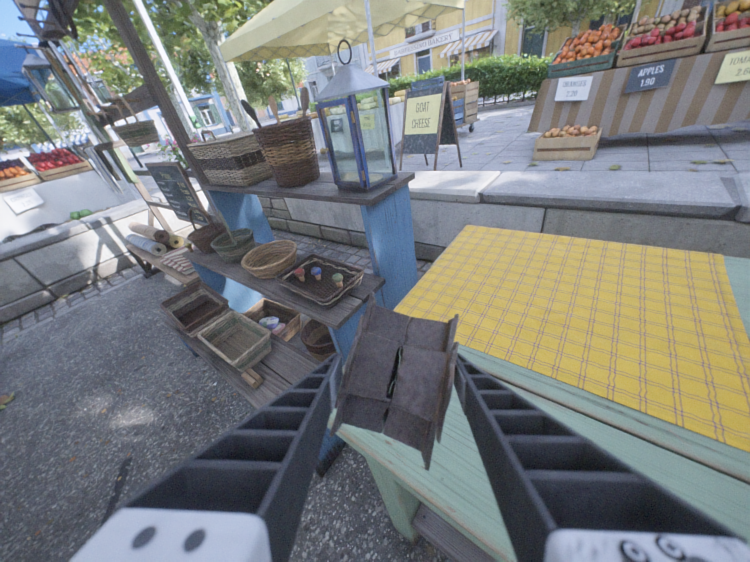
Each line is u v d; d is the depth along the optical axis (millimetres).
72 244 2387
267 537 67
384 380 146
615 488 72
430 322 172
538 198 1240
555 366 375
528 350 402
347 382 144
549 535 60
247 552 59
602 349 383
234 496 83
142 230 1967
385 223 849
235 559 57
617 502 73
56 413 1327
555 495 74
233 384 954
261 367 995
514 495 77
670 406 311
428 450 144
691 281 455
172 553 59
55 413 1328
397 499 533
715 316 394
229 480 82
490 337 434
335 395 142
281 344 1074
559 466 88
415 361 147
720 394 312
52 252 2307
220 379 1321
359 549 743
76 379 1502
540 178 1393
